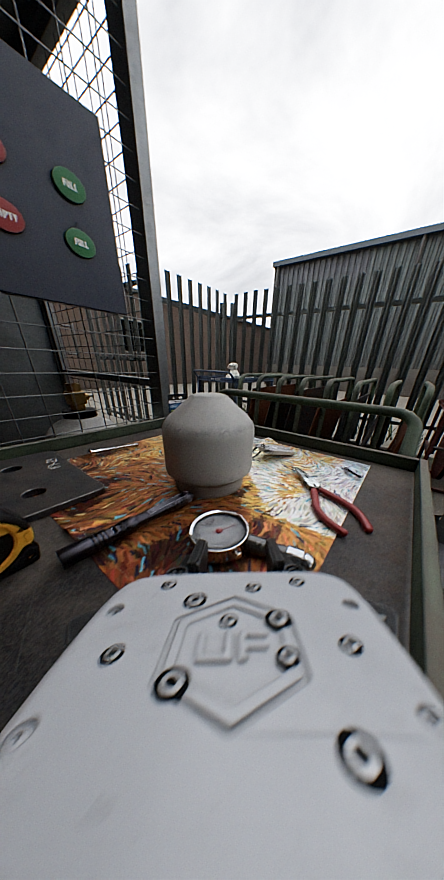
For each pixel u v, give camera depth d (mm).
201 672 56
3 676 122
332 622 72
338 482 341
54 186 366
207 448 245
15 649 134
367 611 78
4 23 509
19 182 338
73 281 419
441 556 986
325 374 2707
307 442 483
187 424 244
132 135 435
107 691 51
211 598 83
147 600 84
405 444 412
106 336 2798
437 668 113
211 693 51
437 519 1128
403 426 1941
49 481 297
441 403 1724
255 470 370
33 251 369
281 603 80
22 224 348
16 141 325
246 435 265
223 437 245
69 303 423
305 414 2256
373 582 184
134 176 462
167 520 246
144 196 472
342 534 229
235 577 98
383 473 378
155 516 237
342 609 78
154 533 227
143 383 683
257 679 54
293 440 501
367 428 2639
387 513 273
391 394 1467
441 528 1048
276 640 65
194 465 255
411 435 413
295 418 1901
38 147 342
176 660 59
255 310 2953
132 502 269
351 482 343
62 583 174
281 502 286
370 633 68
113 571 184
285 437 510
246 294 2953
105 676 55
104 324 2743
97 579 178
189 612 76
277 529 239
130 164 458
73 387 624
